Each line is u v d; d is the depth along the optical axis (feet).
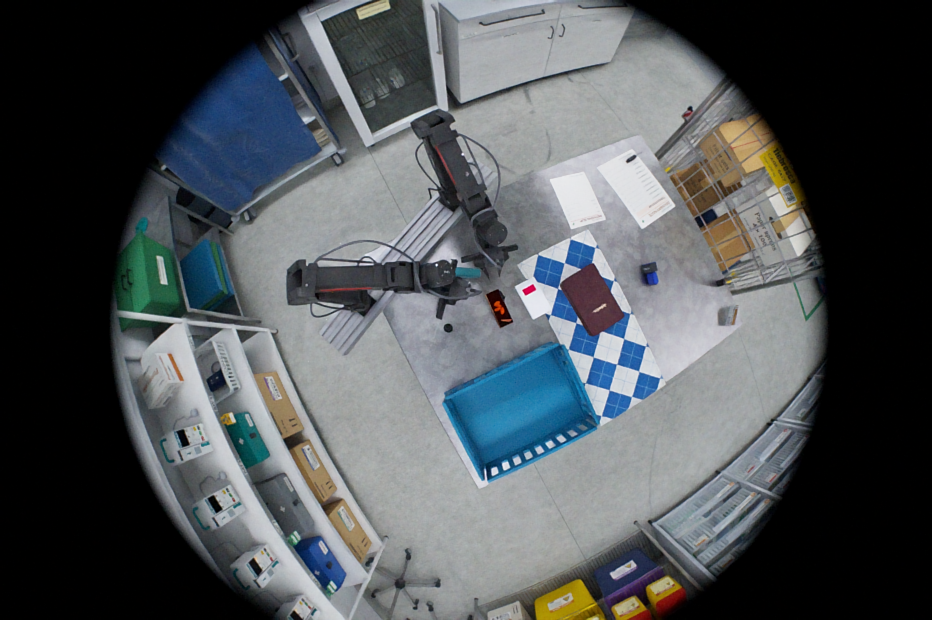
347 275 2.463
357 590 6.195
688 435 6.761
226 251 7.118
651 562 5.326
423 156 7.244
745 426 6.751
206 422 3.854
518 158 7.232
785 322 6.938
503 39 5.316
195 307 5.739
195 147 4.025
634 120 7.334
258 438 5.009
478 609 6.053
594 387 3.783
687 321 3.836
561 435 3.748
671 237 3.915
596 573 5.955
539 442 3.607
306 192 7.203
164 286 4.116
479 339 3.831
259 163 5.546
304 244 7.108
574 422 3.682
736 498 5.884
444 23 4.906
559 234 3.915
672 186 3.969
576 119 7.320
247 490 3.785
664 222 3.929
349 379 6.893
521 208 3.939
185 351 3.927
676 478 6.686
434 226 3.790
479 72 6.131
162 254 4.264
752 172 3.468
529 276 3.876
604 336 3.823
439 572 6.558
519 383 3.755
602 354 3.810
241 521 3.745
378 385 6.883
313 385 6.884
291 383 6.496
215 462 3.811
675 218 3.934
